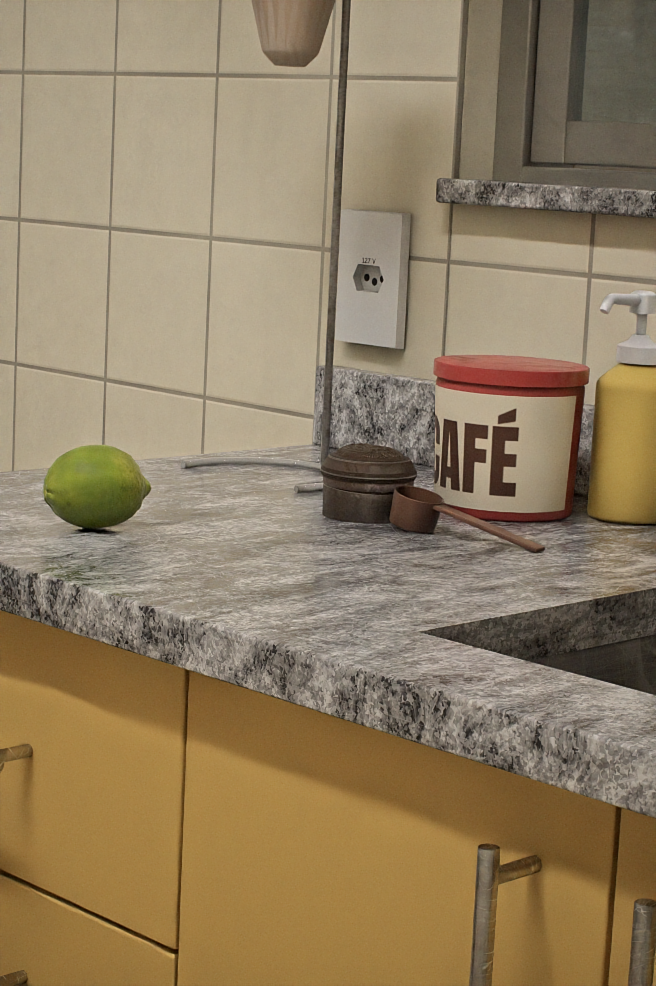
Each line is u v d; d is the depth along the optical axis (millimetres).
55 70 2120
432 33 1755
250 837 1179
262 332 1932
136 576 1271
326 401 1702
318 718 1132
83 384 2128
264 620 1171
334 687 1089
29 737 1322
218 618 1170
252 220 1930
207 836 1206
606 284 1646
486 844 1005
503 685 1053
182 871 1224
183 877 1224
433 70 1757
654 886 978
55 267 2145
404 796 1090
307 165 1873
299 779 1146
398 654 1107
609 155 1705
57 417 2163
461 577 1315
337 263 1685
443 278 1768
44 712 1308
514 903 1042
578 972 1016
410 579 1301
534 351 1704
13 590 1284
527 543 1413
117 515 1399
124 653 1247
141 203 2040
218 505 1531
